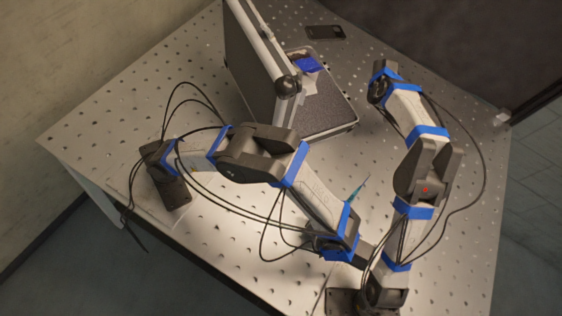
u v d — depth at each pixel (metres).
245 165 0.465
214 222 0.786
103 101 0.876
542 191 1.664
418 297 0.813
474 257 0.918
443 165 0.577
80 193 1.491
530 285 1.919
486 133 1.192
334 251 0.584
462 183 1.040
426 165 0.559
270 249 0.786
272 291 0.750
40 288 1.335
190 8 1.445
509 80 1.181
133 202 0.737
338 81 1.136
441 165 0.582
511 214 1.901
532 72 1.117
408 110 0.643
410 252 0.612
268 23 1.204
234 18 0.700
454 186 1.025
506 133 1.221
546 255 1.995
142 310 1.388
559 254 1.927
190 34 1.079
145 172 0.793
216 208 0.805
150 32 1.285
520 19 1.006
